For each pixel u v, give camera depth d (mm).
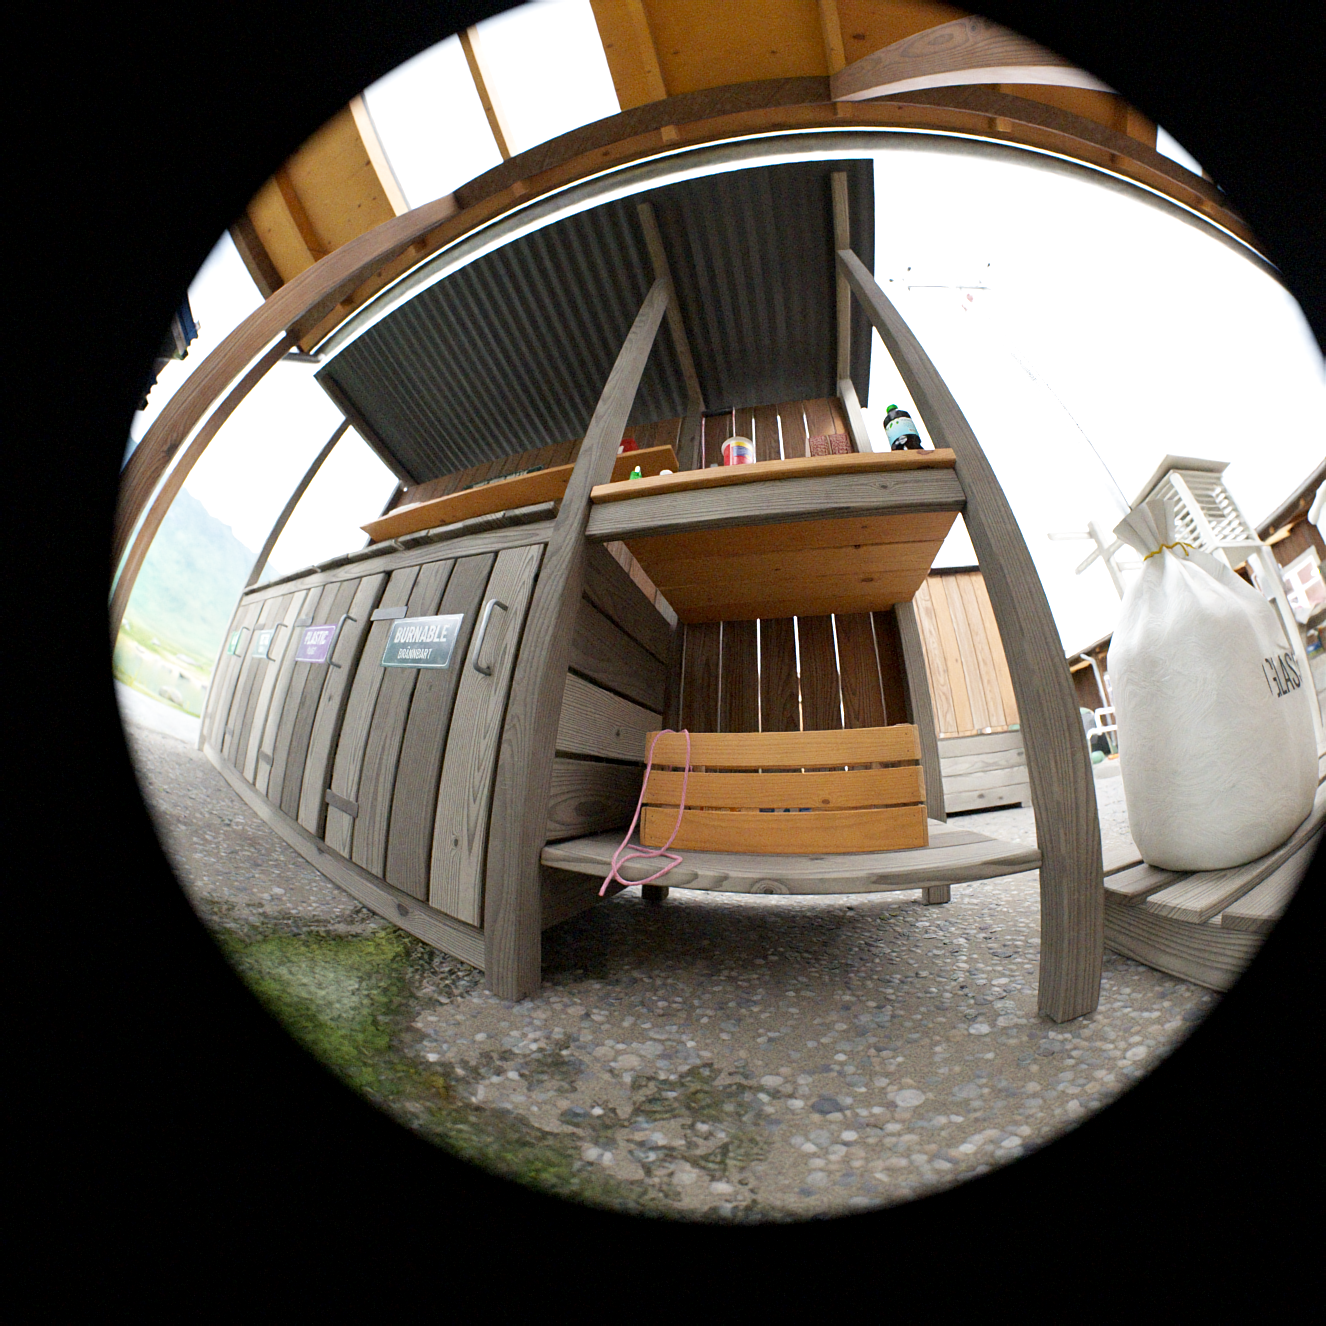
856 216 1048
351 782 494
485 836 430
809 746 569
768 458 1498
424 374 1536
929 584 2657
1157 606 422
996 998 295
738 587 987
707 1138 138
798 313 1414
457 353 1484
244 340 330
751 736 592
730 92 630
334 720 567
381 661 607
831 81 561
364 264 580
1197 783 272
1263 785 188
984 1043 216
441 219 785
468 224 970
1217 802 234
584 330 1469
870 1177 79
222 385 312
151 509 448
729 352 1575
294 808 483
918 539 775
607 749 701
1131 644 443
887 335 796
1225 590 325
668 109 675
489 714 513
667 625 1120
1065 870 286
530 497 1611
